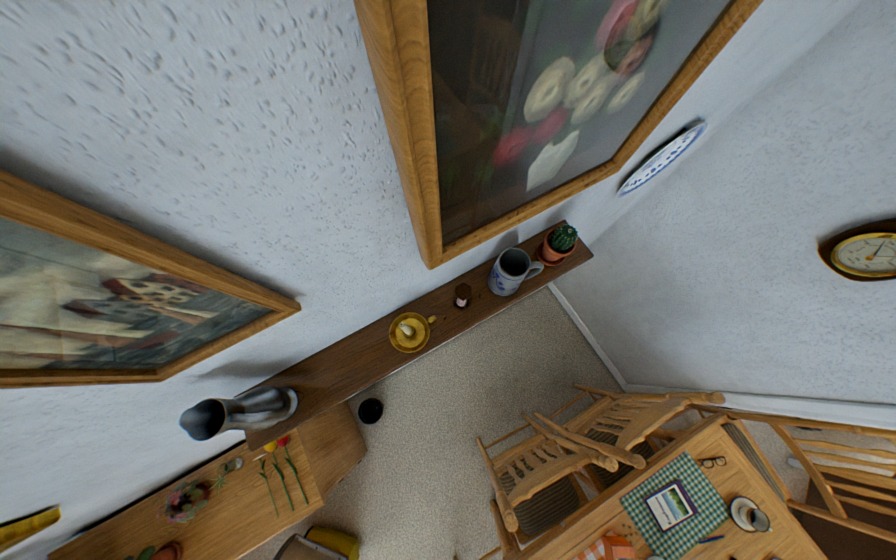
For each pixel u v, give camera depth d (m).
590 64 0.256
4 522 0.598
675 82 0.363
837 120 0.617
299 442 1.235
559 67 0.240
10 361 0.230
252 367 0.553
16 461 0.401
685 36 0.293
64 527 0.946
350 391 0.655
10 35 0.111
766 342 0.978
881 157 0.591
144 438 0.590
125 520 1.153
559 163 0.402
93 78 0.131
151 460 0.771
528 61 0.218
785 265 0.825
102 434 0.469
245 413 0.496
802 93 0.642
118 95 0.140
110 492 0.849
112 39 0.124
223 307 0.314
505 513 0.854
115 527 1.146
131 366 0.322
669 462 1.175
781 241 0.806
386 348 0.685
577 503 1.369
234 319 0.346
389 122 0.208
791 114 0.672
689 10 0.262
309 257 0.337
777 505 1.124
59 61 0.122
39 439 0.381
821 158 0.664
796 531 1.097
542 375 2.015
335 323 0.577
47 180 0.154
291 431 1.249
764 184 0.778
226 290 0.281
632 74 0.304
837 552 1.444
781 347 0.943
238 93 0.164
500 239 0.653
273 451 1.203
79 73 0.128
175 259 0.216
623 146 0.469
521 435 1.895
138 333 0.280
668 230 1.098
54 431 0.383
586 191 0.671
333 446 1.500
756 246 0.866
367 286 0.498
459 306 0.707
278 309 0.366
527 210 0.475
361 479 1.827
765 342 0.981
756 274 0.903
